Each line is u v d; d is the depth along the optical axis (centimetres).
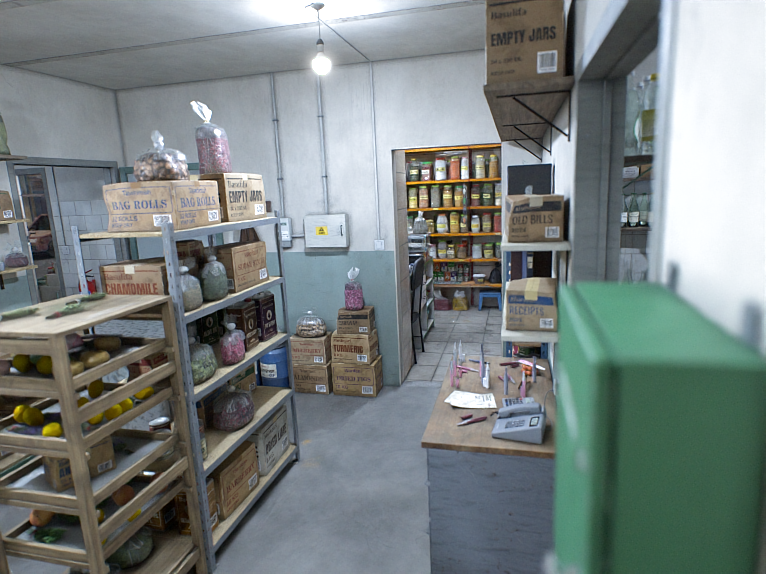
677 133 61.4
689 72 57.3
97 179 492.8
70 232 513.4
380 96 410.4
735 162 45.2
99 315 180.1
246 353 282.7
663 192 66.2
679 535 41.4
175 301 215.1
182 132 460.4
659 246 67.8
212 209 253.8
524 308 190.4
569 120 179.9
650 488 41.2
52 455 173.3
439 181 692.7
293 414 333.5
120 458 207.8
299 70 422.6
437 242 742.3
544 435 204.5
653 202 70.9
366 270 442.8
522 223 186.1
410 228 718.1
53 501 178.1
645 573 42.8
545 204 183.3
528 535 200.5
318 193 439.8
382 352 454.5
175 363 214.1
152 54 358.3
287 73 425.6
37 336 160.4
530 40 170.9
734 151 45.4
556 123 243.9
